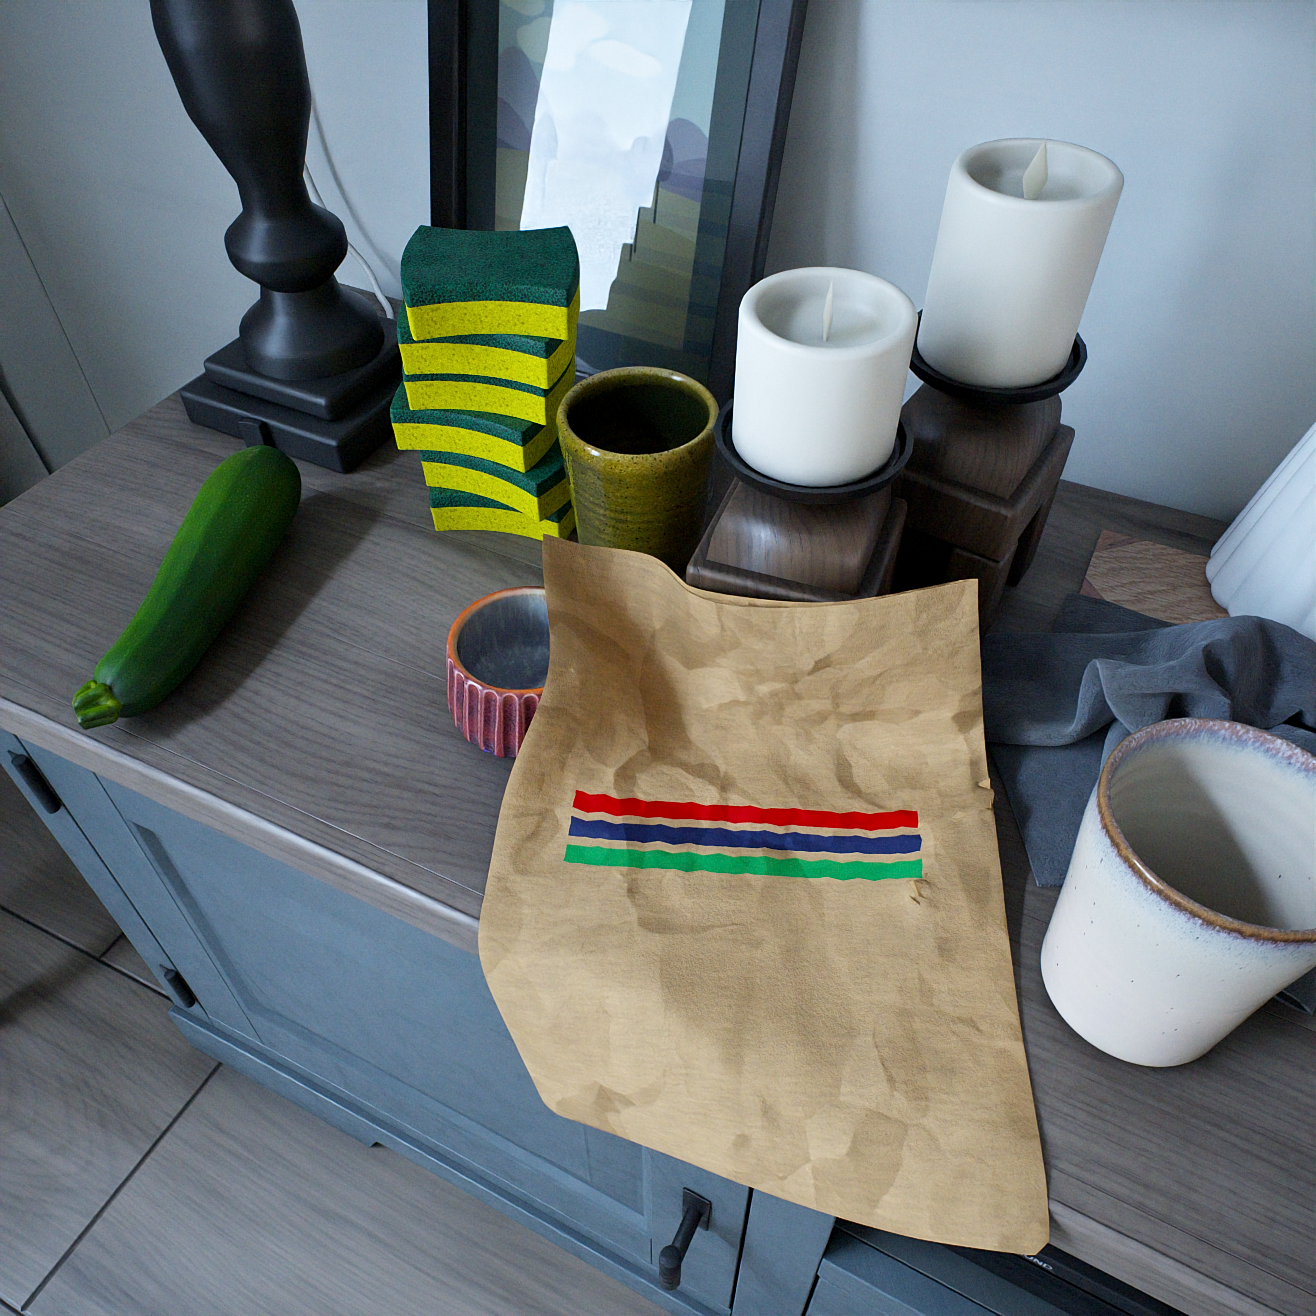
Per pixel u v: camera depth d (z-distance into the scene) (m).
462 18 0.660
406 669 0.576
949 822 0.493
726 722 0.536
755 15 0.592
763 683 0.511
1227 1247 0.385
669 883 0.483
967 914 0.466
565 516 0.636
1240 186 0.569
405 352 0.563
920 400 0.528
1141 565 0.626
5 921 1.105
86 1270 0.889
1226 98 0.547
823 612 0.471
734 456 0.461
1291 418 0.633
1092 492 0.677
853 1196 0.415
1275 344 0.611
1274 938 0.333
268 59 0.573
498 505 0.638
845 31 0.605
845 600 0.473
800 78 0.632
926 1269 0.609
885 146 0.635
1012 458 0.510
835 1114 0.417
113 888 0.791
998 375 0.488
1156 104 0.562
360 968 0.656
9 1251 0.900
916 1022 0.435
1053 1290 0.575
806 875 0.485
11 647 0.588
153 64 0.851
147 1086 0.989
